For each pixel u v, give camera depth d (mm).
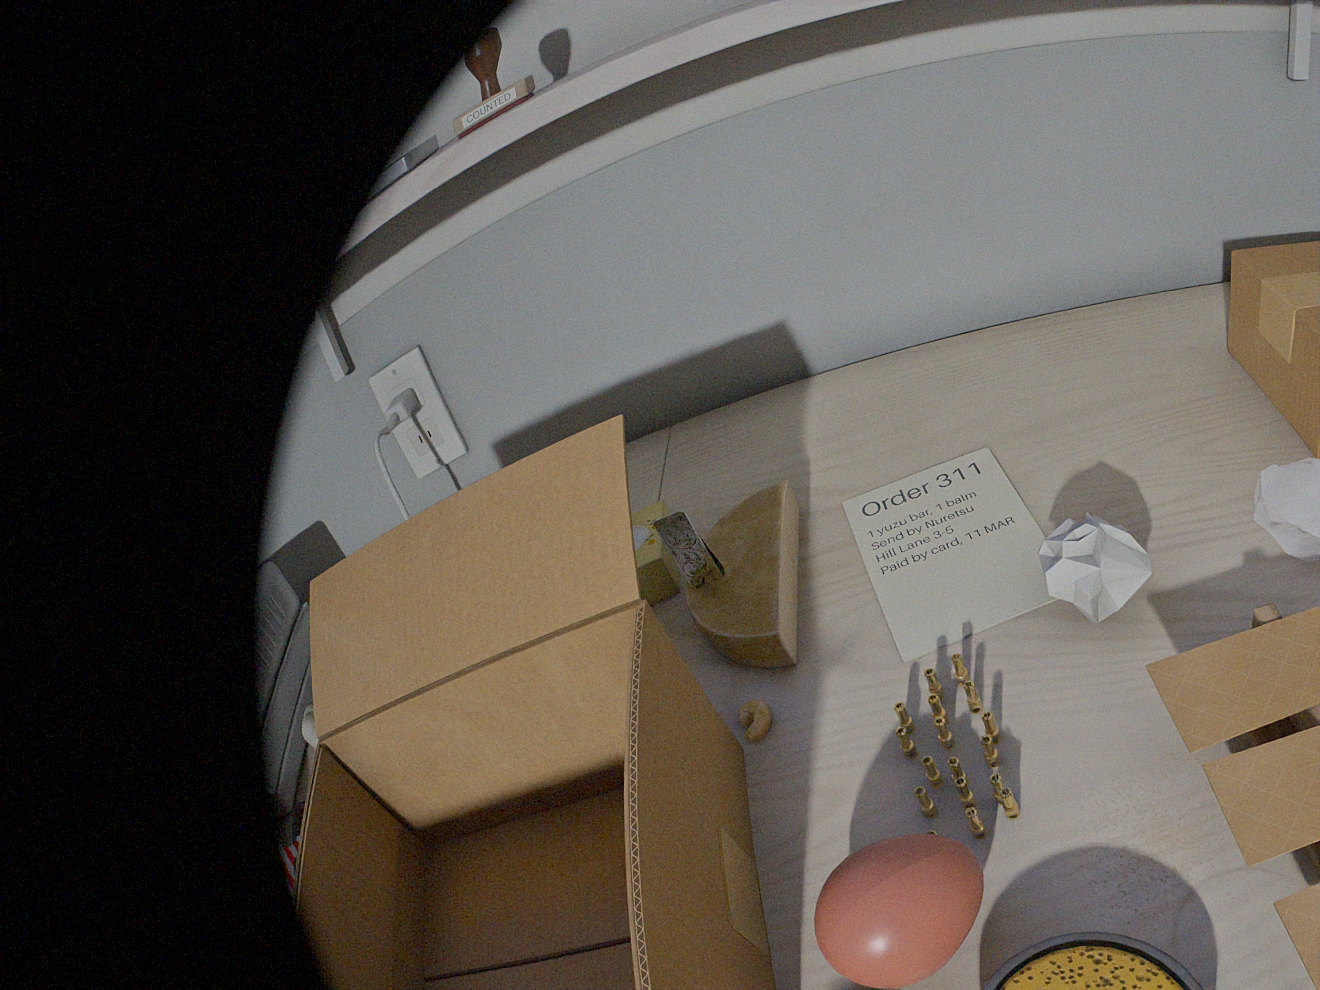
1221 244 681
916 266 596
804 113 460
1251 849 327
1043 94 521
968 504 511
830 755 398
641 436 593
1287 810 338
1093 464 536
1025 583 468
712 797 327
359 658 260
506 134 257
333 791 247
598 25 325
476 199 366
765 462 549
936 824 376
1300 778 348
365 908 248
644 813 248
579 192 415
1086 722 412
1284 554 484
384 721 266
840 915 288
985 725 393
